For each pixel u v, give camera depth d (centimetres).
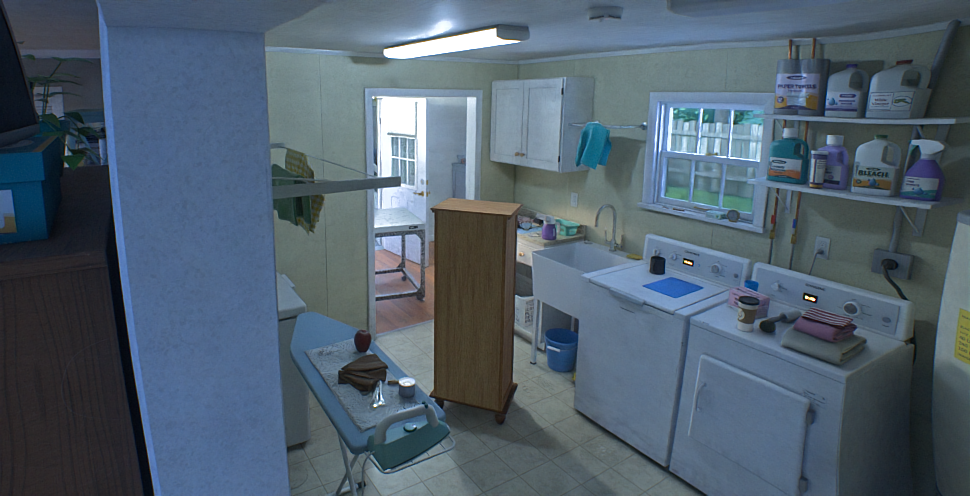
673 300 263.0
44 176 55.8
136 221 49.2
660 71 330.0
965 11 194.9
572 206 406.9
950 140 212.5
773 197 274.2
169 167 50.1
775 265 275.5
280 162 351.5
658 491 245.8
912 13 185.5
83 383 55.0
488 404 302.3
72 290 53.4
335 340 226.8
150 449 53.6
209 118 51.3
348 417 171.9
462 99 688.0
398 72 388.5
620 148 362.5
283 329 266.3
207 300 53.8
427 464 270.7
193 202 51.7
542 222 426.1
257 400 58.2
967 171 210.4
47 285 52.0
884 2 161.6
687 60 312.9
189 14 40.4
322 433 295.8
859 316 225.1
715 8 146.2
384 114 622.9
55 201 69.6
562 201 416.0
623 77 355.4
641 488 248.7
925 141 201.2
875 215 232.0
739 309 226.7
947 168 213.5
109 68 46.0
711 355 233.9
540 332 387.0
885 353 204.1
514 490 251.1
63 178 101.5
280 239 359.4
